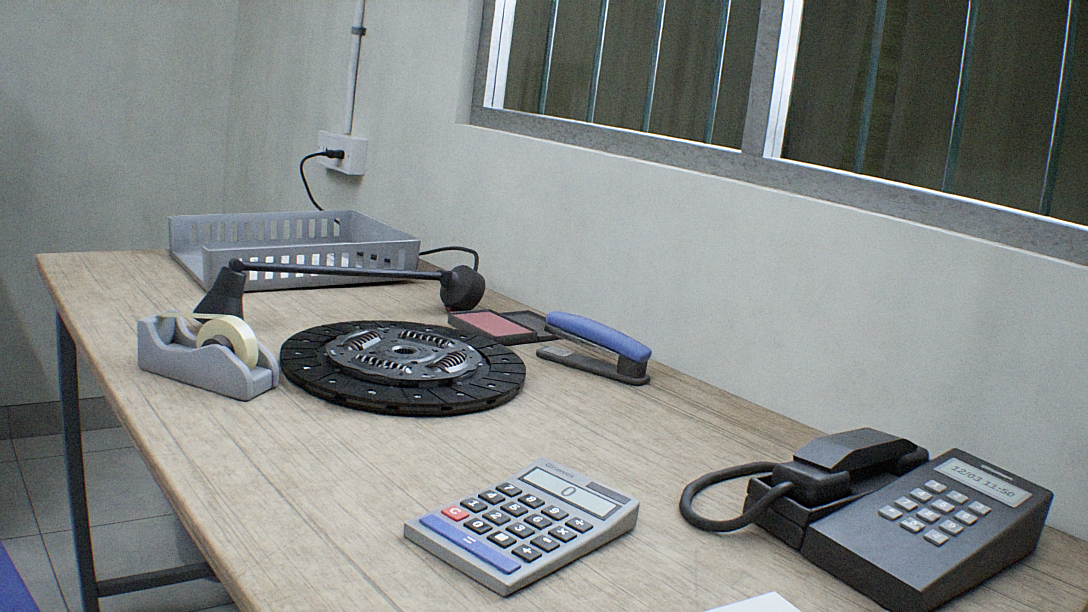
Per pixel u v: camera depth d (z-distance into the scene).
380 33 1.644
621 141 1.207
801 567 0.636
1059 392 0.732
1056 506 0.732
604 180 1.194
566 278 1.264
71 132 2.032
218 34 2.233
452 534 0.601
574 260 1.249
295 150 1.965
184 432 0.725
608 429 0.877
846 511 0.661
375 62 1.662
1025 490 0.669
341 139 1.706
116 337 0.929
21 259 2.017
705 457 0.833
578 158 1.232
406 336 1.016
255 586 0.523
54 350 2.130
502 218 1.372
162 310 1.052
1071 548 0.685
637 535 0.665
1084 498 0.709
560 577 0.592
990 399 0.788
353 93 1.723
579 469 0.774
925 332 0.843
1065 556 0.669
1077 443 0.717
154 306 1.063
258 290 1.196
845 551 0.613
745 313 1.022
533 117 1.349
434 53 1.501
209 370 0.818
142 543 1.756
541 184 1.296
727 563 0.634
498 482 0.728
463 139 1.444
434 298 1.293
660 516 0.701
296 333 0.996
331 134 1.740
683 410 0.957
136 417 0.736
